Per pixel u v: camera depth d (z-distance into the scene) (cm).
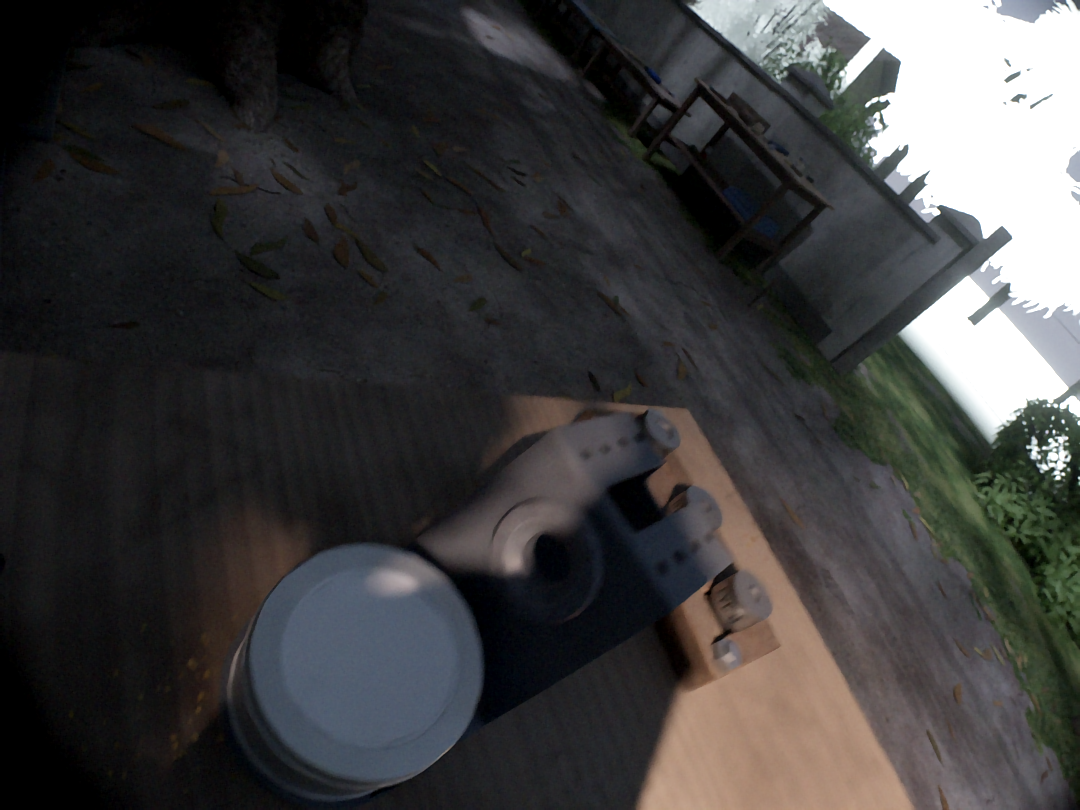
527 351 183.5
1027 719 239.1
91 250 109.8
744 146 451.0
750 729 26.3
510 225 233.5
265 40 174.3
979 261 325.5
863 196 379.5
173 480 18.0
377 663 14.7
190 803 12.9
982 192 1429.7
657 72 524.4
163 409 19.2
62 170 116.1
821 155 403.0
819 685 31.5
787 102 423.4
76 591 14.3
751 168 446.3
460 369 158.4
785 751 26.7
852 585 214.9
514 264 213.4
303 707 12.9
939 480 390.4
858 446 321.5
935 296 344.1
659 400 215.3
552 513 17.8
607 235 292.5
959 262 333.9
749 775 24.4
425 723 14.4
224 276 128.5
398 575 16.6
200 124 156.5
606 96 530.1
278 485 20.3
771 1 656.5
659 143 435.7
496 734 19.3
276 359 123.4
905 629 219.1
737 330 320.3
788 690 29.7
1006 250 1451.0
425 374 148.8
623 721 22.6
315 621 14.4
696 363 257.5
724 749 24.6
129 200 124.0
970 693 219.5
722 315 321.2
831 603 197.3
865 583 222.4
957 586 283.5
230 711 14.4
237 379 21.9
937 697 201.3
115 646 14.1
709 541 19.8
